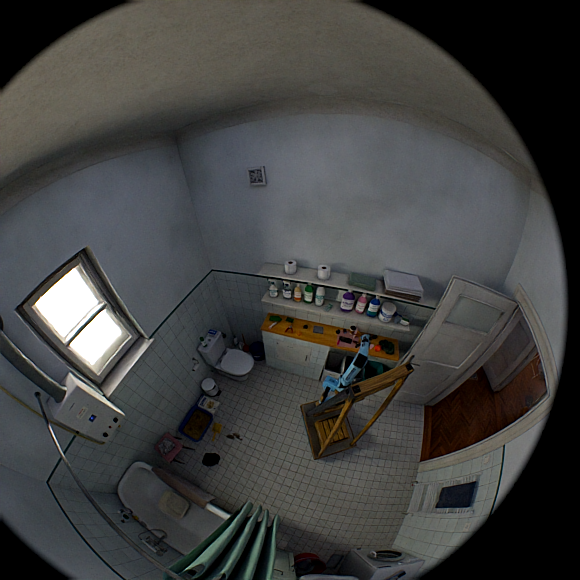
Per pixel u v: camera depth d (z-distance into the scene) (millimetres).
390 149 794
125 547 464
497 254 618
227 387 2791
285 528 1177
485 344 829
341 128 866
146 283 1597
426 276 1227
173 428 2219
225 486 1702
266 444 2070
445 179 671
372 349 1806
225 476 1806
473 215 654
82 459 984
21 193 475
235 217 1793
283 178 1337
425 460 1221
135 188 1242
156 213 1509
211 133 1253
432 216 913
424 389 1631
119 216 1200
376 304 1541
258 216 1682
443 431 1370
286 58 302
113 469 1290
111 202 1101
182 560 258
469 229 741
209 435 2258
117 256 1279
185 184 1706
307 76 446
